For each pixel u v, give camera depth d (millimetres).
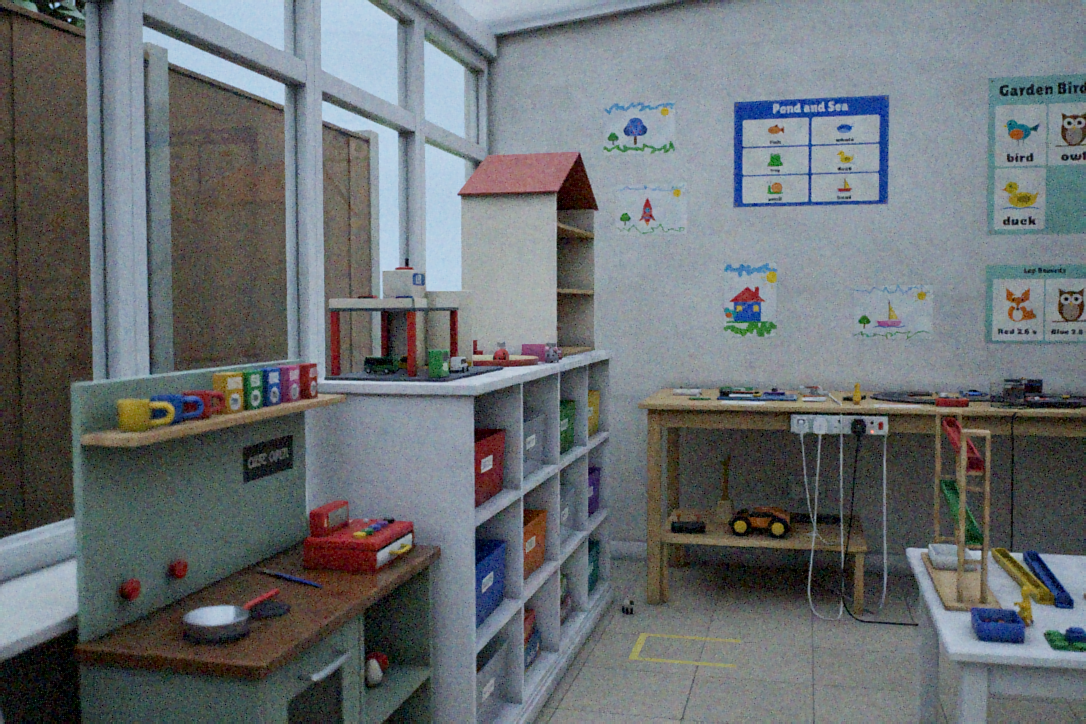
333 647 1723
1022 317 3945
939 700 2780
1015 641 1871
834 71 4067
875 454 4104
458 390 2175
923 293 4028
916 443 4064
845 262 4094
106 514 1593
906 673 2988
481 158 4326
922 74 3989
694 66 4196
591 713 2711
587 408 3351
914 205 4021
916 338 4043
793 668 3038
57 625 1530
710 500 4271
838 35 4056
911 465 4073
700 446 4269
